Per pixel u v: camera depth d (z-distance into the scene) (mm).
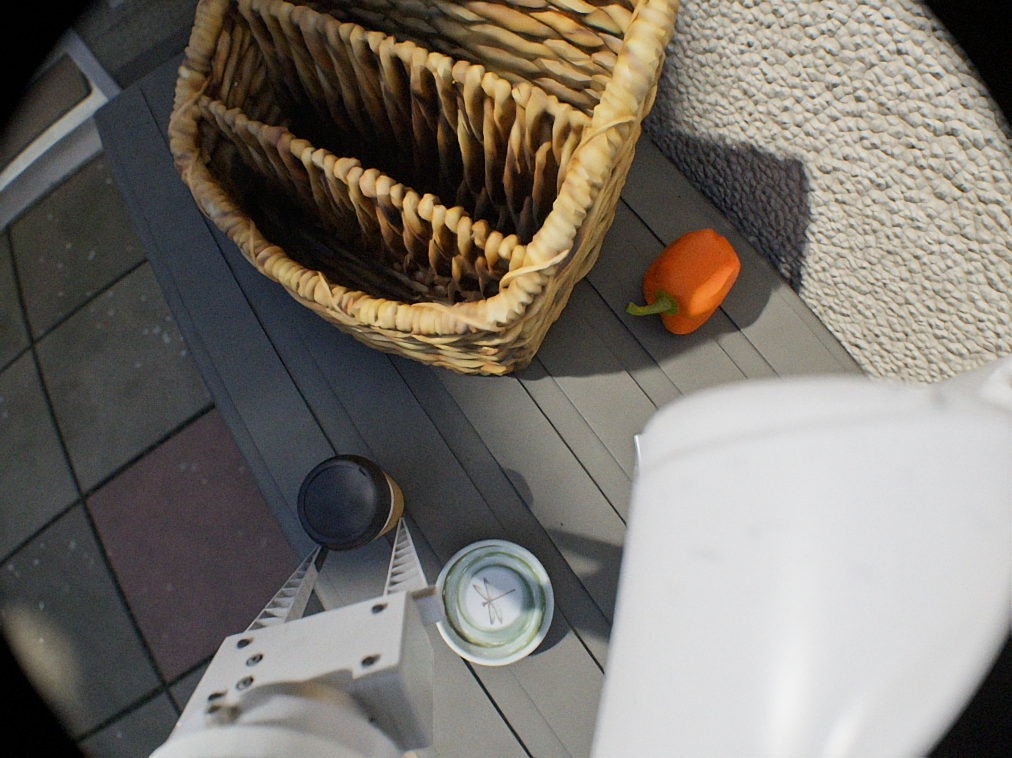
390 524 362
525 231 421
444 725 377
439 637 396
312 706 149
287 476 435
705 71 442
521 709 382
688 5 408
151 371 1069
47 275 1155
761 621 78
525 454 435
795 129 398
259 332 474
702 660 83
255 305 486
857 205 389
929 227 341
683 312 420
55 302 1131
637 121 313
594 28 308
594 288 478
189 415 1038
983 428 72
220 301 485
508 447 437
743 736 73
